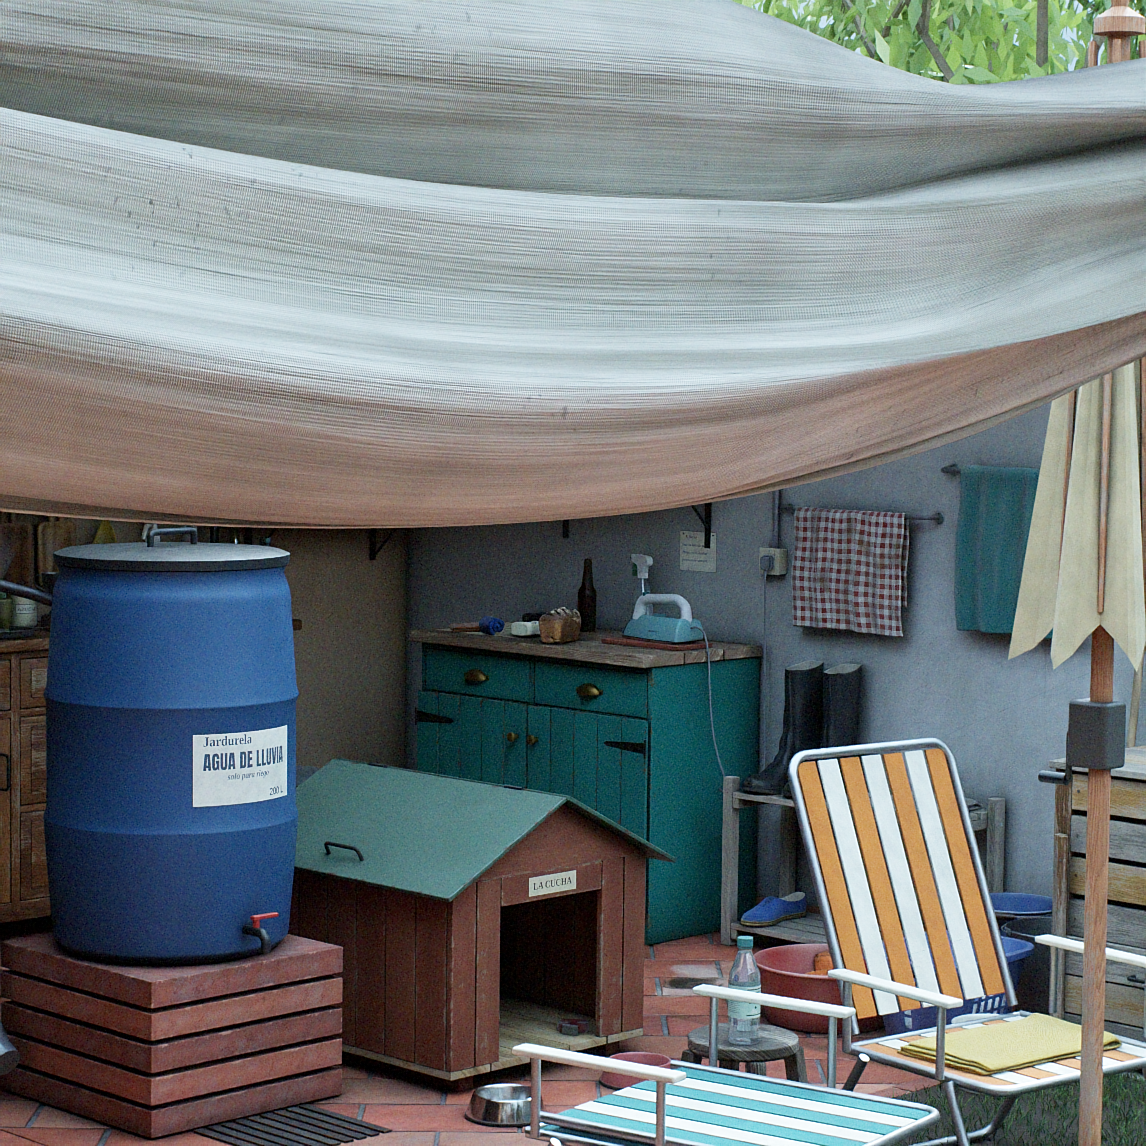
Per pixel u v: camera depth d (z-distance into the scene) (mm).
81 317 1067
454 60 1251
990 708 7965
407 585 9675
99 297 1112
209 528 9051
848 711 8206
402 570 9661
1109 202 1519
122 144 1126
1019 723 7897
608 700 8336
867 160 1443
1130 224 1563
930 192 1477
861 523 8179
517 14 1282
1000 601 7823
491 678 8685
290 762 6423
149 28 1148
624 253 1300
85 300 1090
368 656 9573
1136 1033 6822
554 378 1219
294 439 1152
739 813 8525
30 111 1139
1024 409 1555
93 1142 6123
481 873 6487
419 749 8902
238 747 6252
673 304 1335
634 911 6942
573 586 9111
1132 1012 6827
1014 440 7867
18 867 8075
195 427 1122
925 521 8098
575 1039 6860
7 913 8058
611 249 1294
